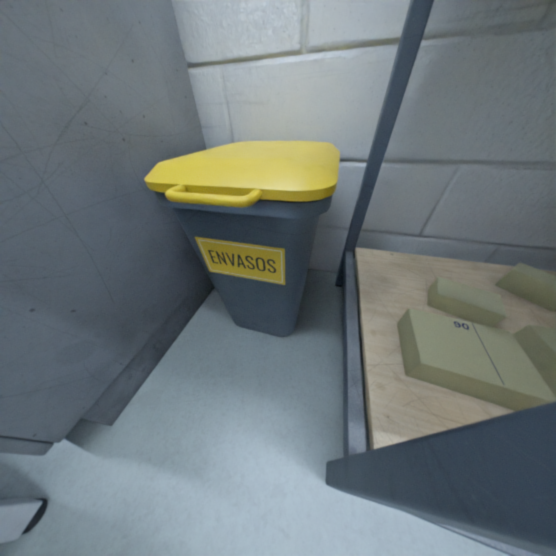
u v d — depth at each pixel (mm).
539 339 271
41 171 231
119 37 286
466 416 241
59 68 232
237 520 293
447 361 247
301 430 374
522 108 353
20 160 215
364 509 297
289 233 266
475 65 336
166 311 470
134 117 325
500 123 372
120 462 347
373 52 359
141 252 379
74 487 325
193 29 407
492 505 63
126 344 379
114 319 348
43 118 226
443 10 310
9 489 325
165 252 437
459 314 351
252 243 299
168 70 371
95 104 271
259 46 396
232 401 416
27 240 230
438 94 370
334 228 621
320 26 356
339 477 238
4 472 341
